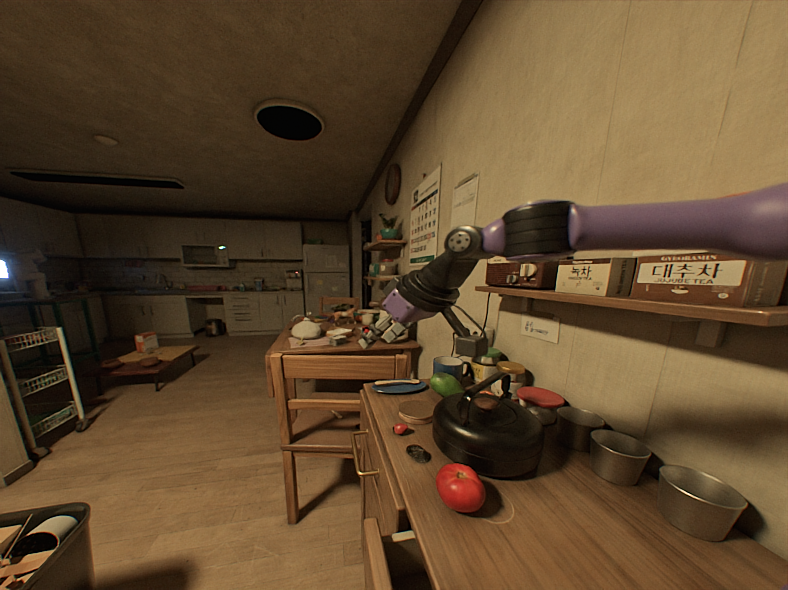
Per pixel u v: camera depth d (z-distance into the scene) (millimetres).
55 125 1526
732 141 322
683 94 363
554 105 562
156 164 2077
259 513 1016
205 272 4040
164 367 2059
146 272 3893
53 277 3351
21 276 2228
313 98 1283
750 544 304
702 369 355
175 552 874
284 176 2331
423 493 373
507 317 732
